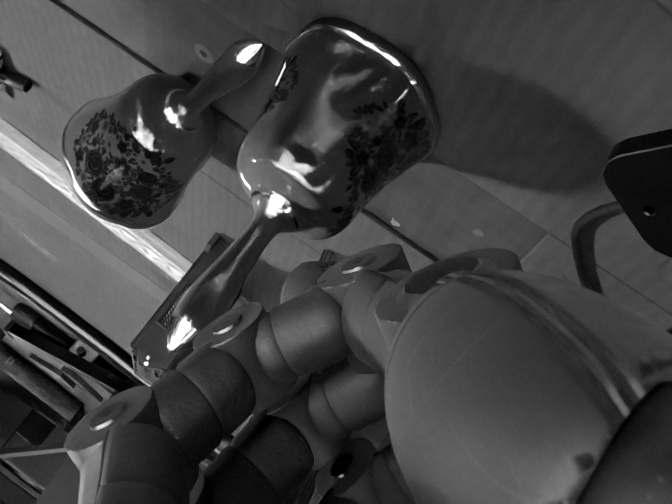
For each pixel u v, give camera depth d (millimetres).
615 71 241
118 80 448
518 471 58
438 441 66
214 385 132
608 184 268
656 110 244
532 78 263
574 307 68
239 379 135
